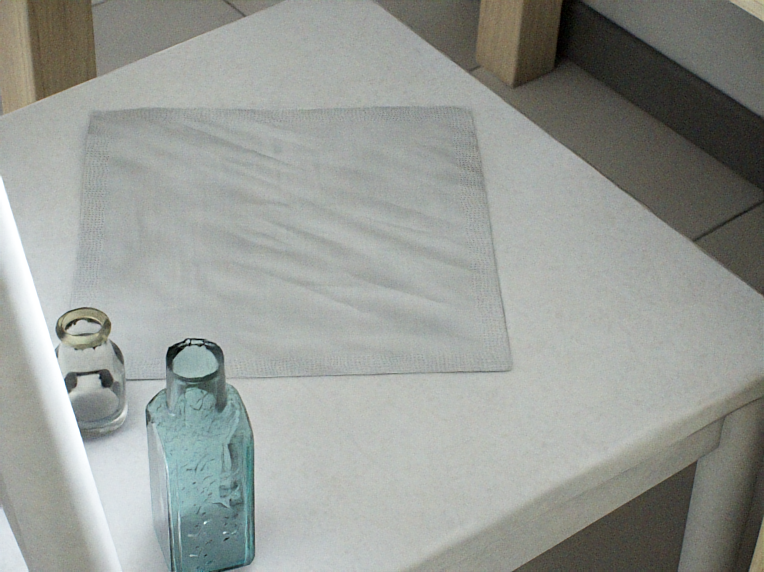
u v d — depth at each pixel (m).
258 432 0.904
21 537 0.781
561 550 1.448
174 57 1.138
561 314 0.977
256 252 1.003
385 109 1.105
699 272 1.007
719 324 0.977
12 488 0.669
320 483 0.881
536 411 0.923
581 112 1.881
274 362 0.940
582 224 1.034
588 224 1.034
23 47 1.458
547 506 0.893
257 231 1.016
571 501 0.938
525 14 1.848
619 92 1.901
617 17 1.877
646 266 1.009
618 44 1.872
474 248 1.013
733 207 1.776
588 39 1.905
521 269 1.003
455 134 1.089
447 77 1.134
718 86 1.802
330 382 0.932
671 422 0.923
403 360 0.945
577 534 1.461
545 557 1.442
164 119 1.087
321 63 1.139
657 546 1.455
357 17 1.179
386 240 1.015
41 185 1.040
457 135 1.089
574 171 1.069
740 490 1.030
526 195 1.051
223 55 1.141
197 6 1.996
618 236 1.027
